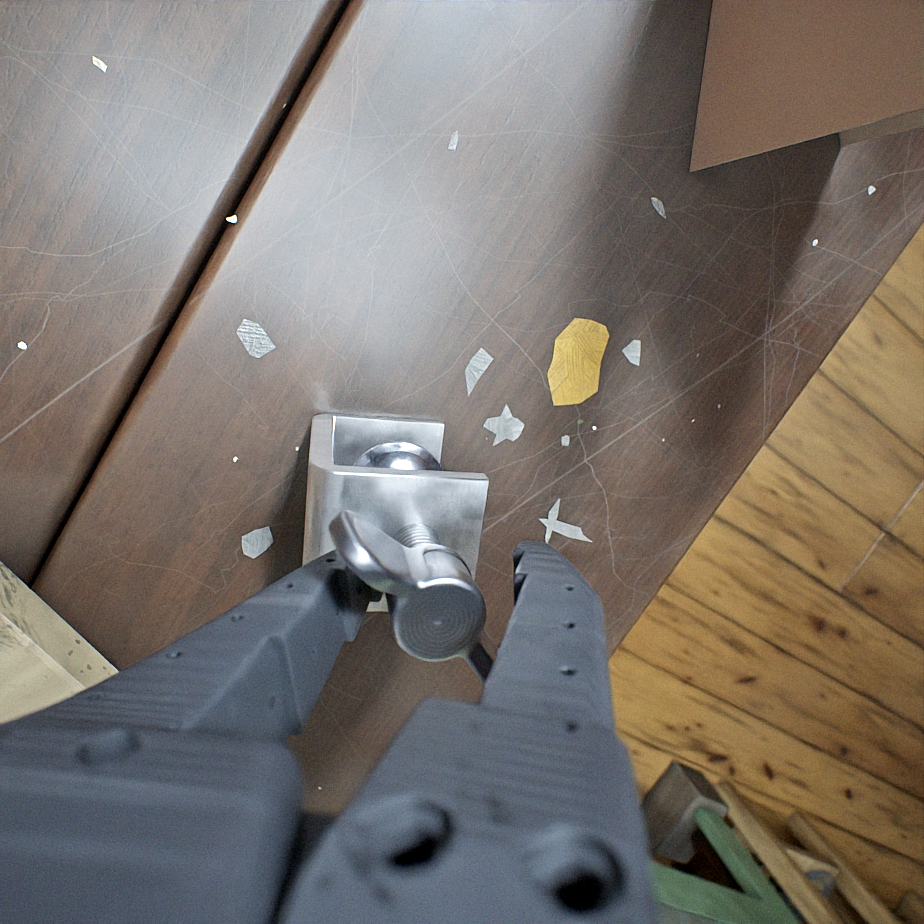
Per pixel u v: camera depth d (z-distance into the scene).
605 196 0.159
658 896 0.818
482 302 0.160
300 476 0.163
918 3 0.099
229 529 0.163
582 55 0.148
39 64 0.127
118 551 0.159
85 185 0.134
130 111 0.132
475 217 0.154
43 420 0.146
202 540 0.163
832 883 1.220
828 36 0.117
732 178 0.165
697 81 0.156
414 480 0.116
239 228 0.143
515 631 0.078
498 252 0.158
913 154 0.175
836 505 1.129
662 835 1.161
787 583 1.158
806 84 0.123
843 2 0.113
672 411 0.182
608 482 0.184
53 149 0.131
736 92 0.143
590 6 0.146
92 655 0.161
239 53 0.133
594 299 0.167
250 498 0.162
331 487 0.113
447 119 0.146
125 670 0.074
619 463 0.183
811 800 1.355
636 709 1.169
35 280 0.137
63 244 0.137
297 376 0.156
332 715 0.187
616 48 0.150
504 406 0.170
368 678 0.186
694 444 0.187
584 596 0.086
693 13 0.151
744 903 0.926
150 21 0.128
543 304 0.164
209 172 0.139
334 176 0.144
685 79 0.155
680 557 0.199
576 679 0.068
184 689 0.069
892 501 1.155
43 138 0.130
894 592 1.226
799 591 1.170
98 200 0.136
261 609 0.087
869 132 0.159
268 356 0.153
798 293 0.180
